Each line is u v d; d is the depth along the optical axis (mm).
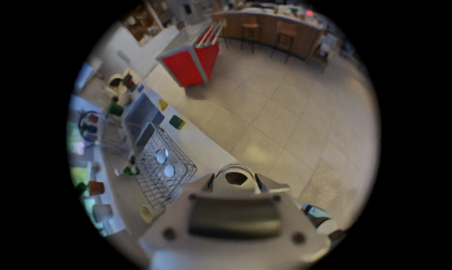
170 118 572
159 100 628
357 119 964
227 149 1364
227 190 100
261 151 1263
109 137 543
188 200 55
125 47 1462
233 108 1524
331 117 1134
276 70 1594
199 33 993
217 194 64
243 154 1302
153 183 473
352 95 1087
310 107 1266
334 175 902
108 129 585
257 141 1311
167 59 1086
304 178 1029
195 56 1053
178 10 1714
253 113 1435
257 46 1934
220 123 1495
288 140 1223
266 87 1521
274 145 1248
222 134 1439
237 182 101
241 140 1360
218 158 444
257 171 1202
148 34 1931
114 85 1107
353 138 928
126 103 728
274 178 1129
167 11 1703
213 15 1664
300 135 1199
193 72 1364
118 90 1092
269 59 1717
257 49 1891
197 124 1572
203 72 1344
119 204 282
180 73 1385
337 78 1266
